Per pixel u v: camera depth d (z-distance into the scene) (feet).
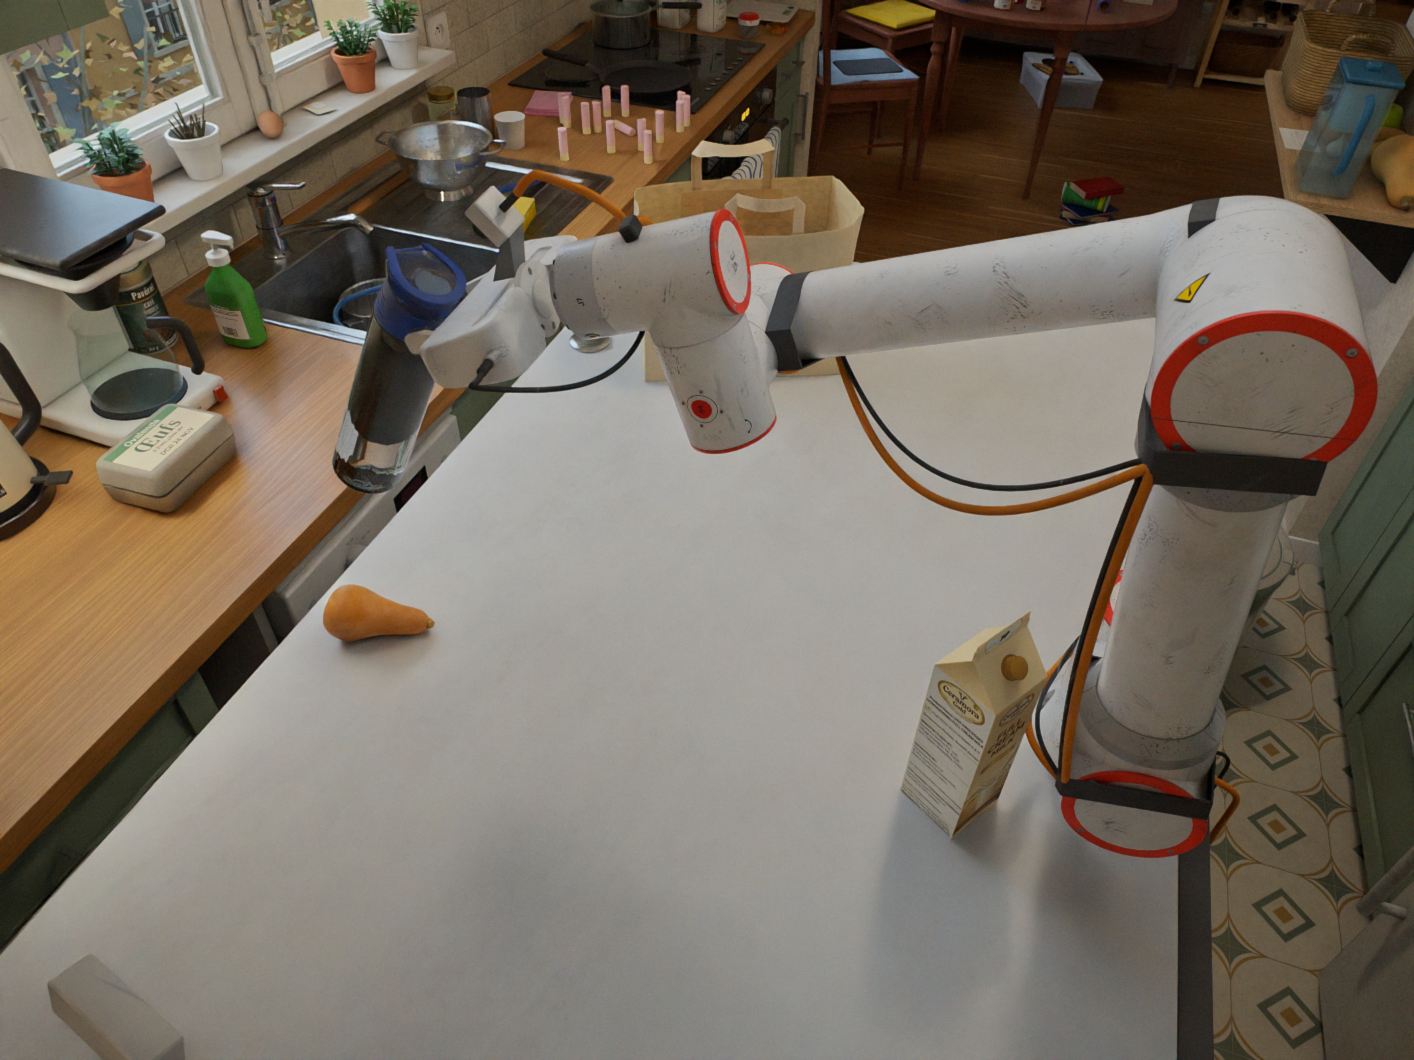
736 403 2.621
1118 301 2.404
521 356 2.519
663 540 4.298
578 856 3.194
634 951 2.971
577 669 3.761
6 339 4.427
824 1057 2.763
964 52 18.644
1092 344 5.559
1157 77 17.843
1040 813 3.349
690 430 2.717
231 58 5.779
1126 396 5.188
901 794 3.391
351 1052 2.745
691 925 3.034
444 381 2.529
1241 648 7.824
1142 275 2.348
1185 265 2.100
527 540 4.279
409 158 6.408
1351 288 1.945
